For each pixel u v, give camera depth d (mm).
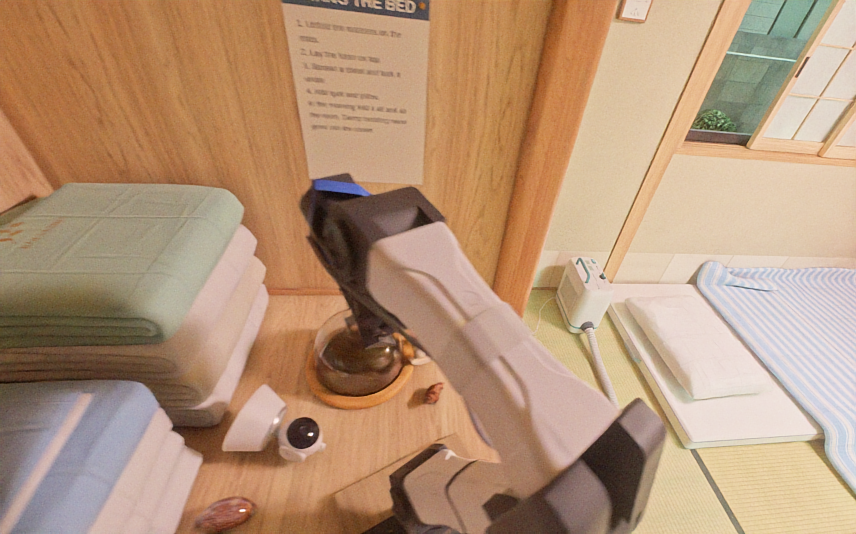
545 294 2193
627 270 2214
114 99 585
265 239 776
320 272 847
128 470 420
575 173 1765
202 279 537
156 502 464
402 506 433
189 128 624
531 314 2049
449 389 724
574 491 177
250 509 522
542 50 609
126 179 665
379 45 580
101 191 605
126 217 559
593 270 1914
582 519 171
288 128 643
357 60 589
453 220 800
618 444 213
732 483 1450
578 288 1848
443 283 247
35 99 573
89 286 449
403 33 573
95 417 402
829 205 2075
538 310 2080
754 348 1879
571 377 222
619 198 1883
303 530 523
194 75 577
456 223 806
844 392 1685
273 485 562
